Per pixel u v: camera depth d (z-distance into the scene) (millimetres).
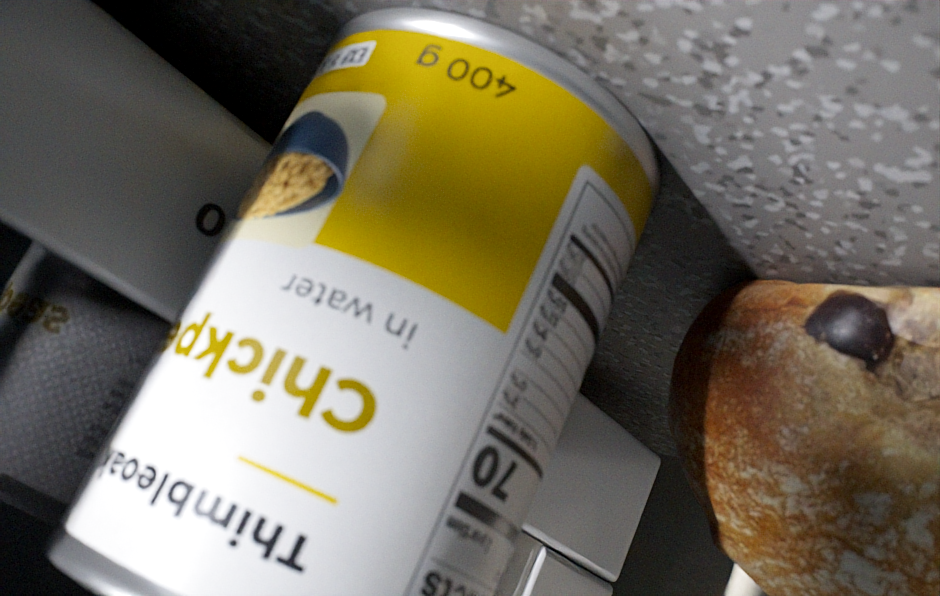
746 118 157
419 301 146
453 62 160
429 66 160
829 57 135
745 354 187
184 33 216
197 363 147
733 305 199
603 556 309
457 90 158
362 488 138
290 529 134
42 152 180
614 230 169
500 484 152
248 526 133
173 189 199
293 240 152
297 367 141
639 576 398
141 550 134
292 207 155
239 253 157
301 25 190
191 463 138
